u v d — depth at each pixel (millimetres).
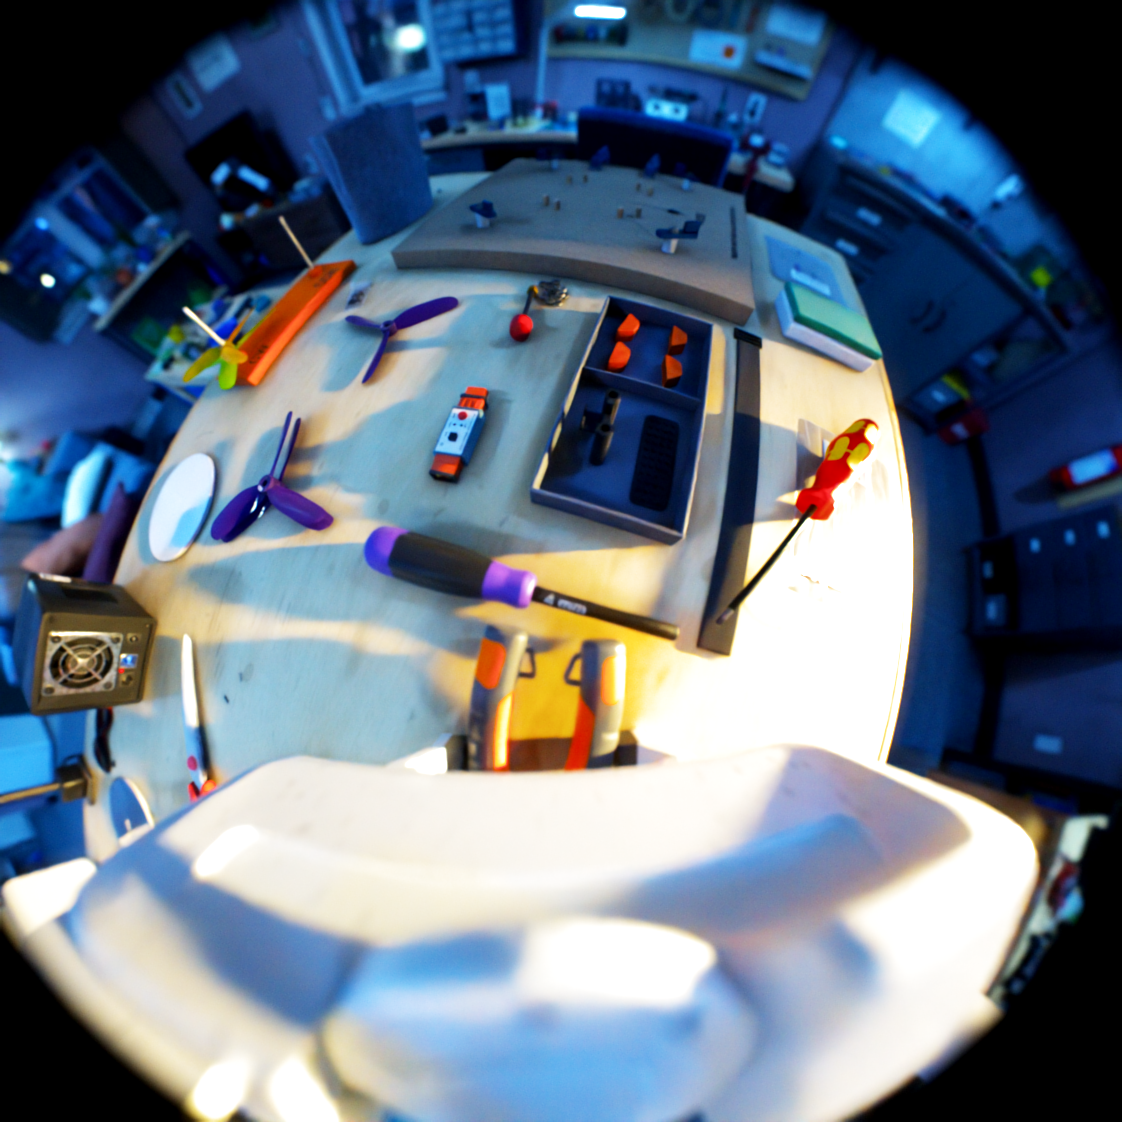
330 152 123
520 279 188
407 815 56
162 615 150
